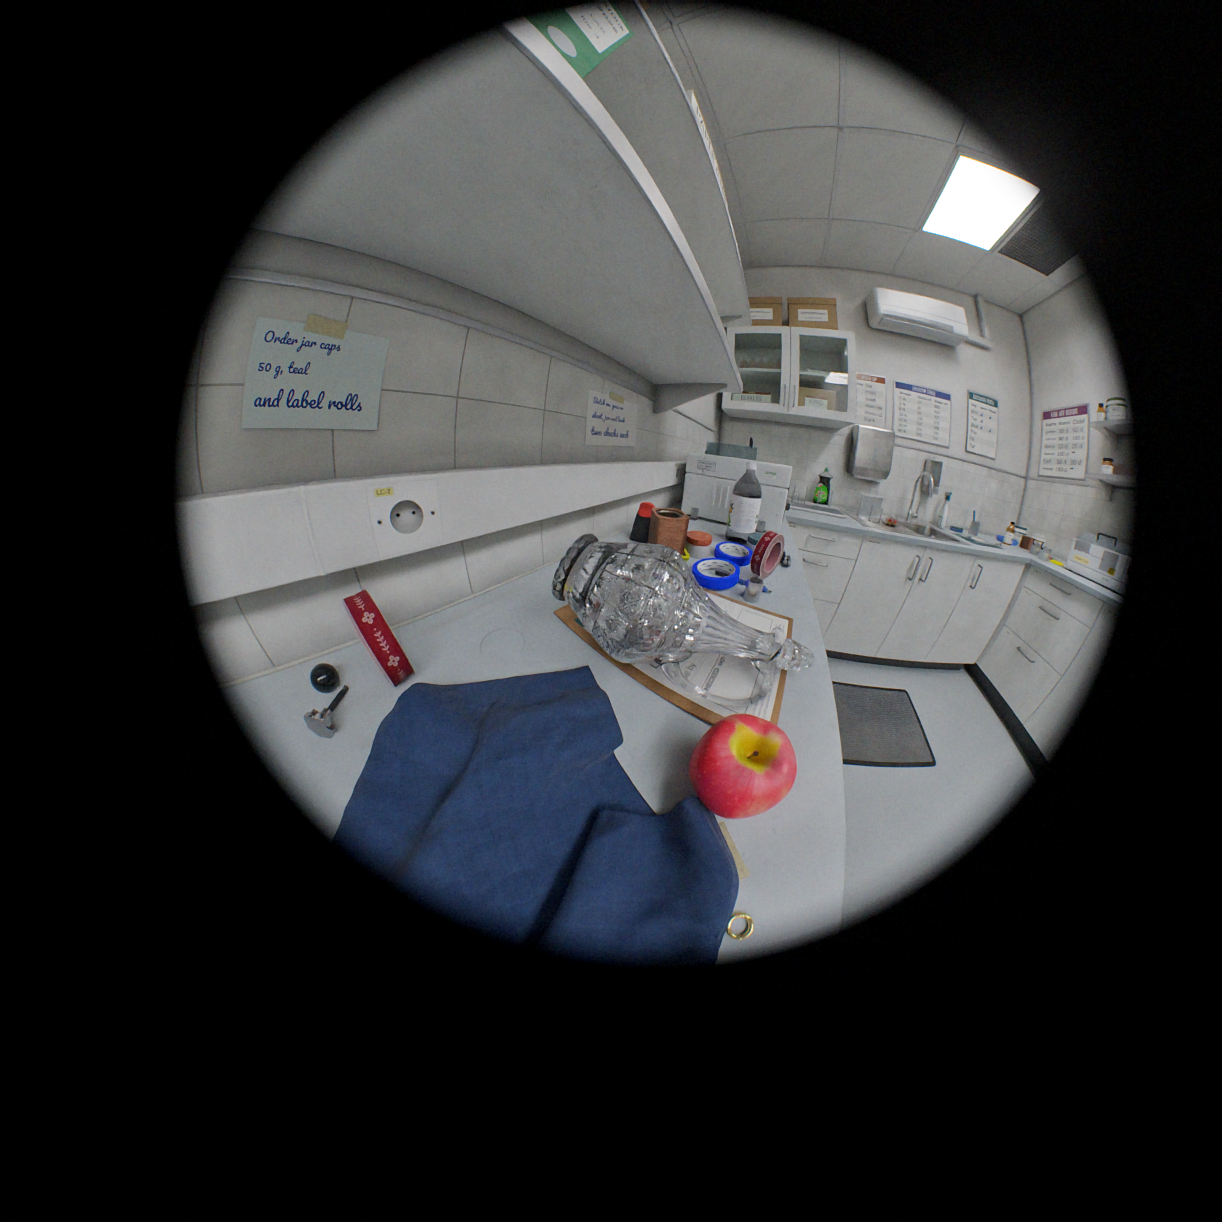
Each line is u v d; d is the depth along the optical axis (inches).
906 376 38.42
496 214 3.68
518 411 12.16
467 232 3.99
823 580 37.10
